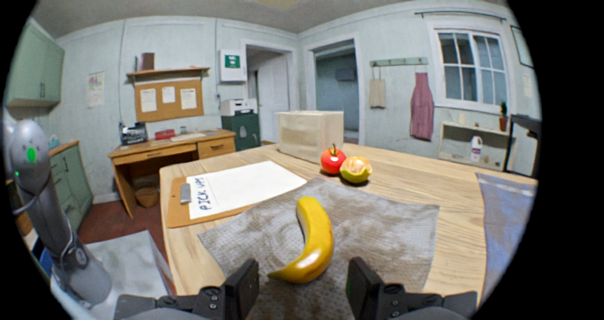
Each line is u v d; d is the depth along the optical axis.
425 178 0.299
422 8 1.075
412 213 0.201
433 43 1.154
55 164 0.573
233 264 0.163
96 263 0.147
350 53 4.911
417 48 1.368
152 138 1.810
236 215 0.272
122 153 1.160
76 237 0.123
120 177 1.250
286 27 2.664
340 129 0.511
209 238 0.208
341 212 0.255
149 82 1.716
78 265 0.082
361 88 2.186
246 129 2.176
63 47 0.708
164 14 1.587
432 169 0.331
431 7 0.960
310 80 3.009
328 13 2.059
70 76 0.937
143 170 1.744
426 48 1.264
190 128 2.133
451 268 0.067
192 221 0.244
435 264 0.091
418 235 0.150
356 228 0.209
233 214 0.271
